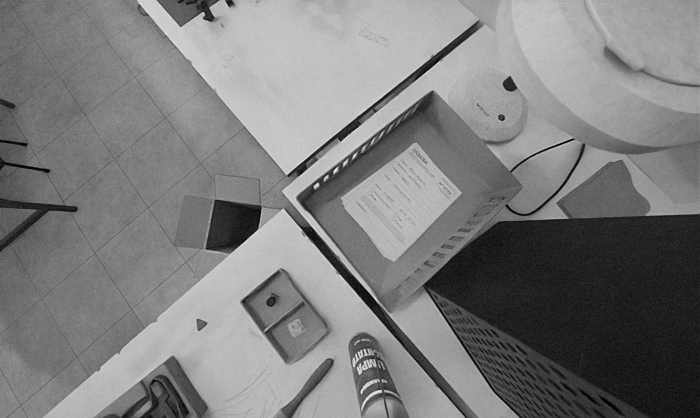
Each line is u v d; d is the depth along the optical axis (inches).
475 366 13.79
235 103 16.55
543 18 4.15
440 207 15.17
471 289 10.27
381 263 14.66
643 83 3.72
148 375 12.98
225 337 14.03
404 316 14.29
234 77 16.90
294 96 16.64
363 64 17.10
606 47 3.83
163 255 44.56
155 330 14.05
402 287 14.57
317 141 16.09
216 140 48.41
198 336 14.02
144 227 45.42
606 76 3.76
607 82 3.78
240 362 13.80
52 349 41.48
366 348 12.12
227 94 16.67
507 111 15.55
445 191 15.34
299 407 13.40
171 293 43.41
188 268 44.20
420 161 15.66
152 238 45.08
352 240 14.88
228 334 14.06
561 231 9.81
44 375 40.71
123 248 44.71
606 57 3.80
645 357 4.39
